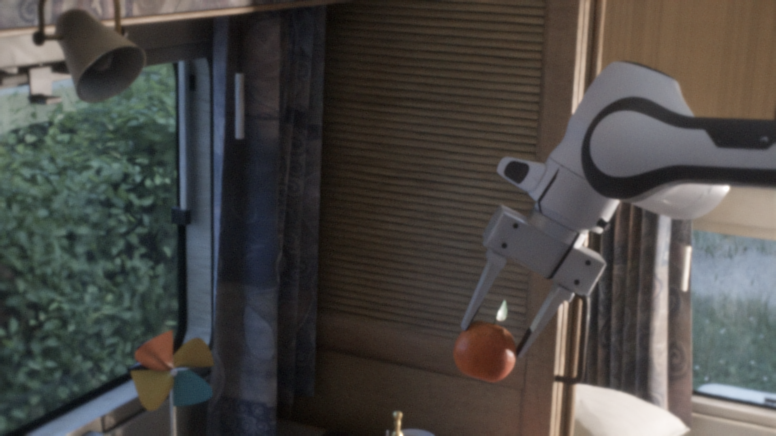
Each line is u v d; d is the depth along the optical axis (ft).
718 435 7.787
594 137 3.704
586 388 6.983
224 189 5.349
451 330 5.728
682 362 7.733
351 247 5.883
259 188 5.261
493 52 5.341
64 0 3.772
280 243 5.616
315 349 6.090
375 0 5.539
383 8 5.532
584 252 4.176
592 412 6.410
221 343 5.495
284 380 5.919
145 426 5.190
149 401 4.901
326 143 5.804
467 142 5.487
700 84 6.857
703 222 7.568
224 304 5.455
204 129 5.517
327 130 5.801
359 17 5.588
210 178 5.565
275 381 5.443
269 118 5.201
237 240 5.371
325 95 5.753
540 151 5.319
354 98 5.688
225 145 5.308
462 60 5.409
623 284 7.688
